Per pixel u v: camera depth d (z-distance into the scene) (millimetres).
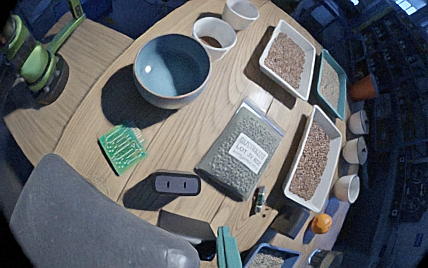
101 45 393
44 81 228
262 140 297
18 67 117
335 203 383
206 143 288
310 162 349
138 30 1211
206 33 313
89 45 375
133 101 257
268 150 301
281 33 431
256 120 312
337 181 384
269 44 357
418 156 875
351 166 447
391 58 1476
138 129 243
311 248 320
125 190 219
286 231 244
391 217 663
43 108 276
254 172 283
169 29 311
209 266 230
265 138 301
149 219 222
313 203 334
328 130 400
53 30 304
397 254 461
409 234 486
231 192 284
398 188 756
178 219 158
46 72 226
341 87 479
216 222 261
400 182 765
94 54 379
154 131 260
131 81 261
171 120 275
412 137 945
